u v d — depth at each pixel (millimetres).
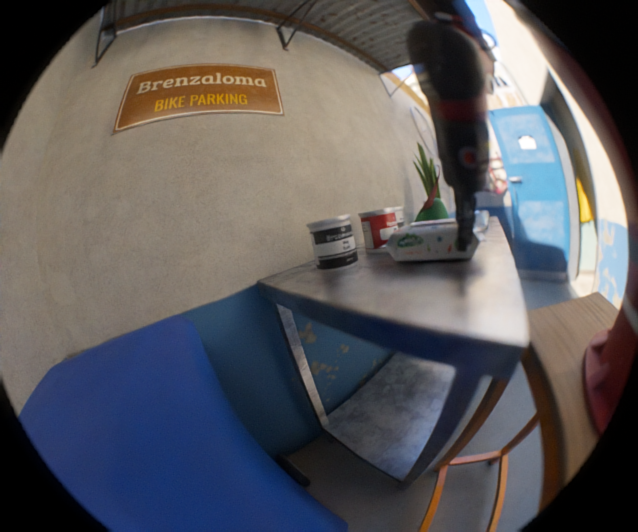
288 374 589
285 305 394
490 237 365
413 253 340
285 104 533
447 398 148
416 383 687
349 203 732
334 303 257
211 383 134
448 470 280
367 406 656
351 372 787
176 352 158
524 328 81
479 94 75
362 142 787
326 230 406
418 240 324
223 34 289
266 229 534
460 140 121
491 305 132
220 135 421
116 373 92
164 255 368
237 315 489
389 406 618
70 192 146
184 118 341
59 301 137
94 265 235
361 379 840
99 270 246
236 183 470
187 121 350
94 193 212
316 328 654
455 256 281
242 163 474
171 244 378
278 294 406
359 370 822
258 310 527
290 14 326
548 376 53
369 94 858
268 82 474
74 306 180
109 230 262
